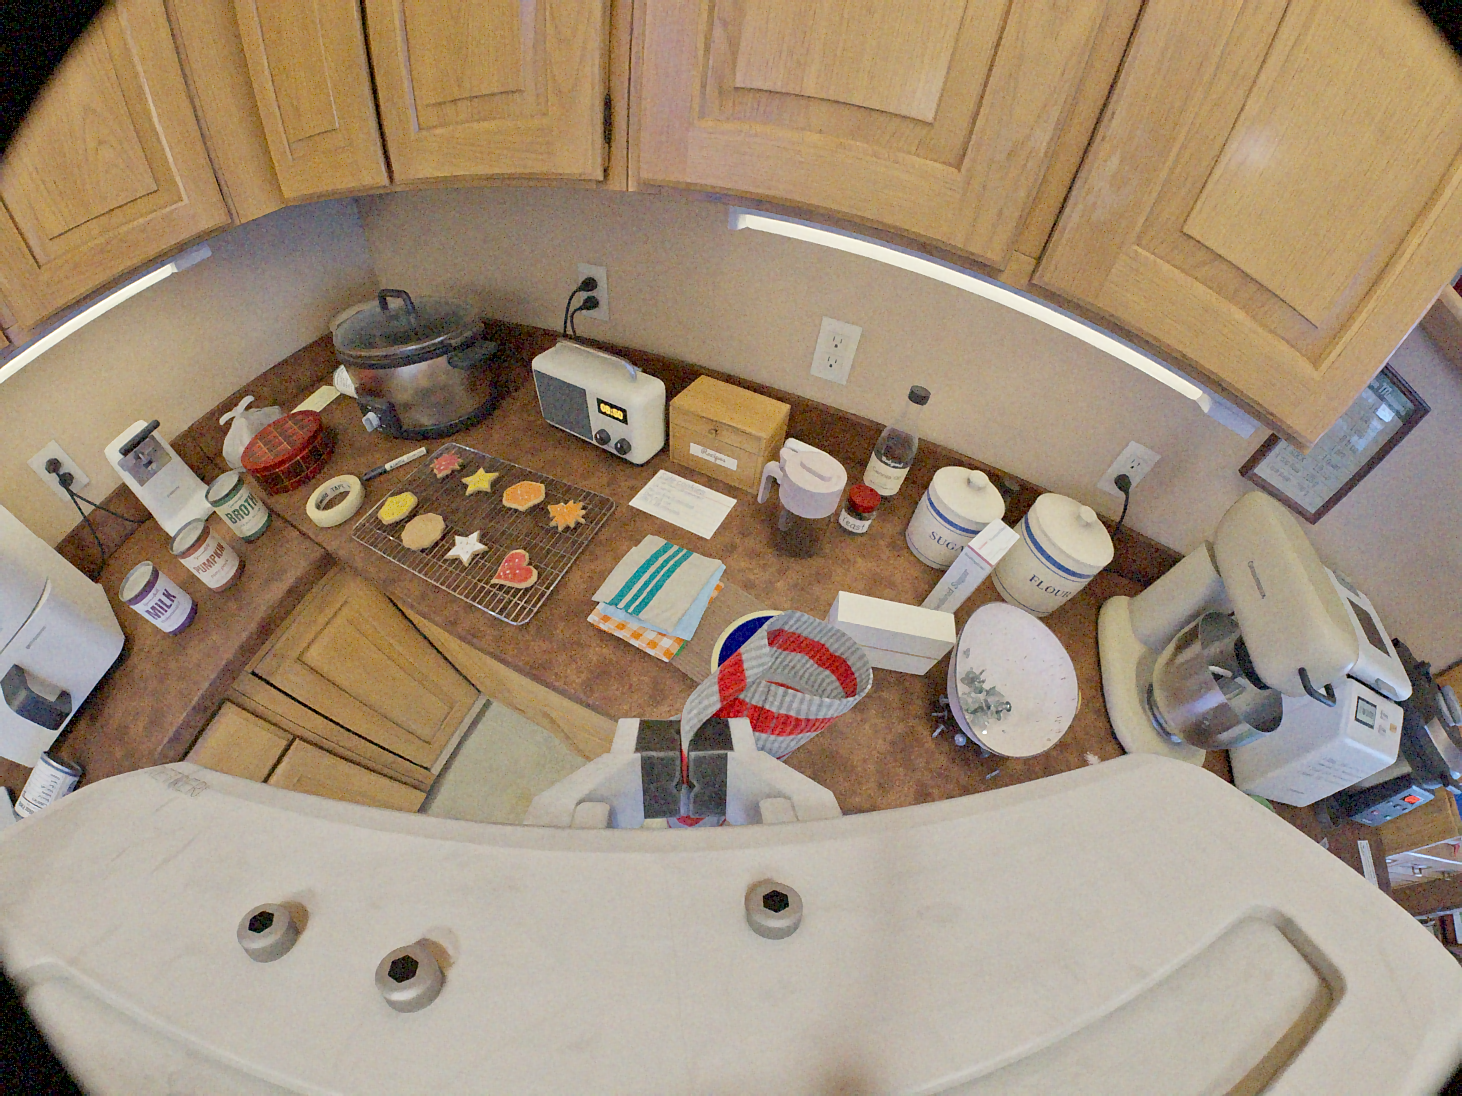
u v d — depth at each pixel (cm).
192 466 58.0
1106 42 15.7
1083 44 15.7
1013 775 51.4
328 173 36.8
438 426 72.4
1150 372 35.5
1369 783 41.6
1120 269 25.8
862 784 49.1
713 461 74.9
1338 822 44.3
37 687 19.9
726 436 69.8
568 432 80.5
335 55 24.4
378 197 69.6
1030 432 69.8
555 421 76.7
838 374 75.0
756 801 8.1
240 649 43.6
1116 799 5.6
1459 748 28.2
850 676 12.6
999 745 47.5
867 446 82.2
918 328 64.5
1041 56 17.5
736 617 60.6
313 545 56.0
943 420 74.7
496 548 61.9
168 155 21.7
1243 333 23.9
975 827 5.4
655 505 71.7
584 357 70.1
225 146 29.0
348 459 68.7
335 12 19.8
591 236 68.8
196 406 55.9
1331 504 48.4
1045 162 22.9
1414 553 43.2
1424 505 37.7
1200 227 20.7
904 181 27.6
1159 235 23.0
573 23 22.6
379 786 80.3
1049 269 28.3
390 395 64.6
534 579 57.1
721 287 70.1
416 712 92.6
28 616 19.1
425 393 66.6
